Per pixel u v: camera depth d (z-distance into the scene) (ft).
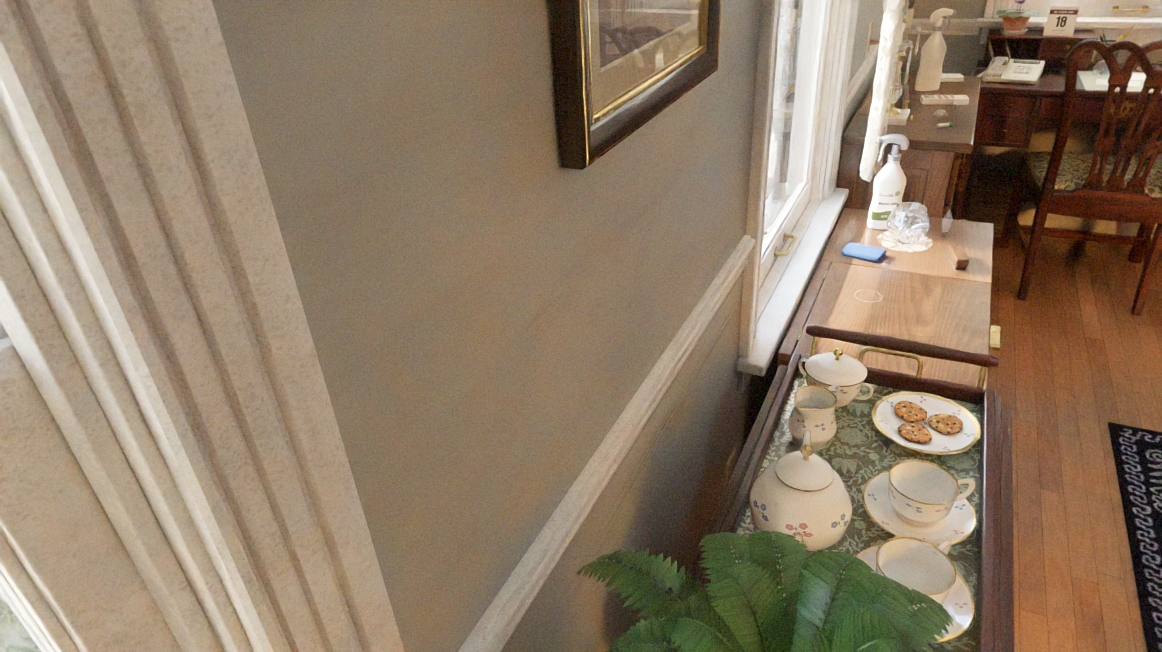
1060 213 9.203
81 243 1.008
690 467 4.645
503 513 2.404
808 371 4.191
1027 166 10.073
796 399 3.927
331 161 1.446
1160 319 9.145
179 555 1.339
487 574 2.382
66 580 1.242
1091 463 7.081
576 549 3.076
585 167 2.267
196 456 1.228
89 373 1.128
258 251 1.232
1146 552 6.134
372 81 1.507
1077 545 6.258
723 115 3.854
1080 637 5.528
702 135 3.590
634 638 1.976
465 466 2.129
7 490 1.132
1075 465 7.071
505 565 2.490
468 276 1.960
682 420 4.252
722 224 4.249
